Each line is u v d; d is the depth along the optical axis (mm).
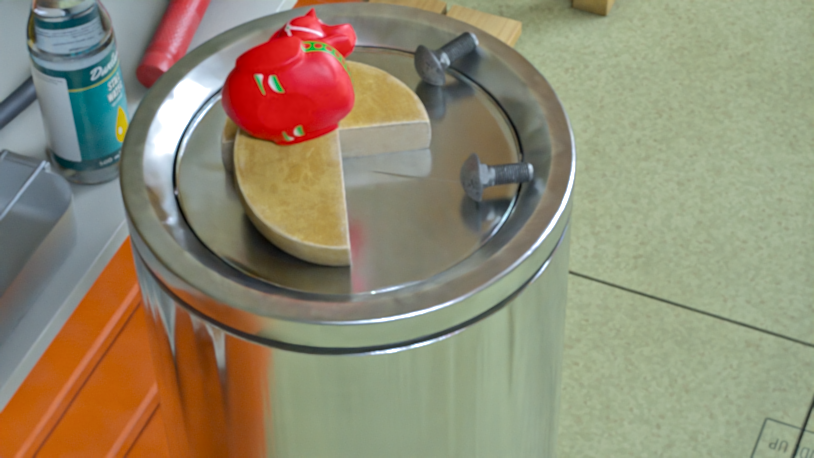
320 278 1212
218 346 1217
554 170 1248
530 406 1323
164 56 1537
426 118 1270
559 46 2239
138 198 1238
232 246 1231
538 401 1334
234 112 1194
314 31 1216
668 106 2166
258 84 1177
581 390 1891
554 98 1295
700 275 1991
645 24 2262
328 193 1209
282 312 1169
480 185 1232
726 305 1963
